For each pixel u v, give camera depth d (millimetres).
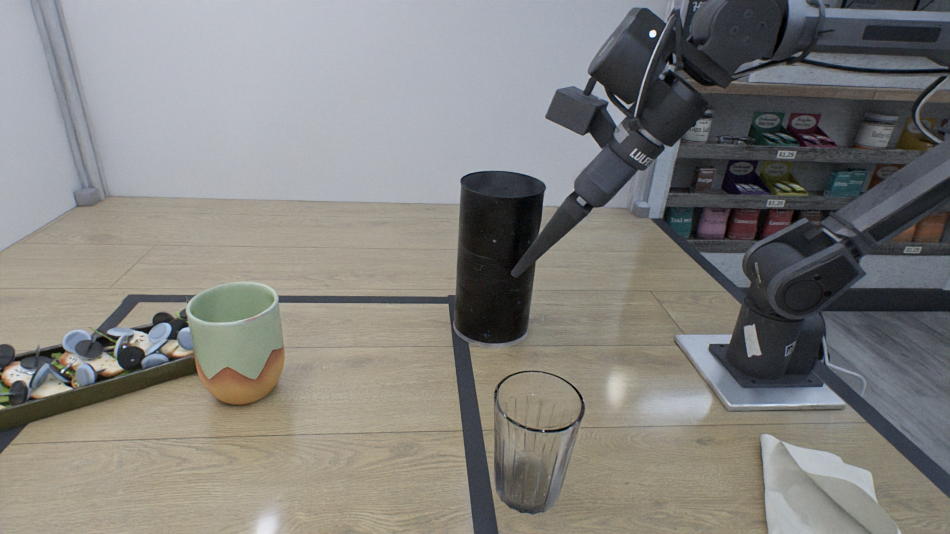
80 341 569
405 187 1105
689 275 886
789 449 471
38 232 889
